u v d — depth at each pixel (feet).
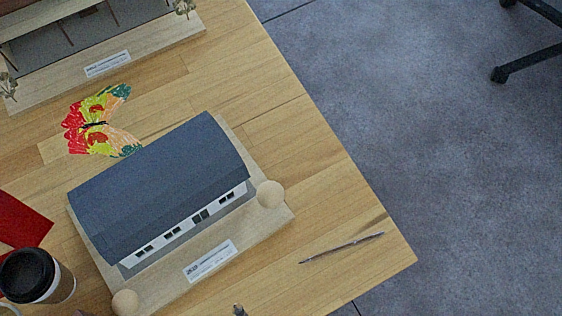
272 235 2.210
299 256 2.171
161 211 1.931
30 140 2.412
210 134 2.020
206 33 2.674
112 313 2.073
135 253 2.010
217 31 2.679
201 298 2.098
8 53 2.491
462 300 4.473
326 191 2.295
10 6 2.182
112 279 2.093
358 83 5.435
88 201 1.908
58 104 2.495
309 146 2.391
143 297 2.062
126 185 1.930
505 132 5.178
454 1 5.911
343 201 2.275
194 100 2.500
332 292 2.106
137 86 2.537
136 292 2.070
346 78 5.462
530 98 5.349
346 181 2.315
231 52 2.621
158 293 2.069
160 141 2.047
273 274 2.139
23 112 2.455
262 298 2.097
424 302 4.468
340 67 5.522
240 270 2.146
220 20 2.710
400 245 2.188
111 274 2.102
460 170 5.002
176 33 2.626
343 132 5.186
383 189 4.922
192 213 2.015
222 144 2.008
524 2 5.560
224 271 2.145
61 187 2.309
